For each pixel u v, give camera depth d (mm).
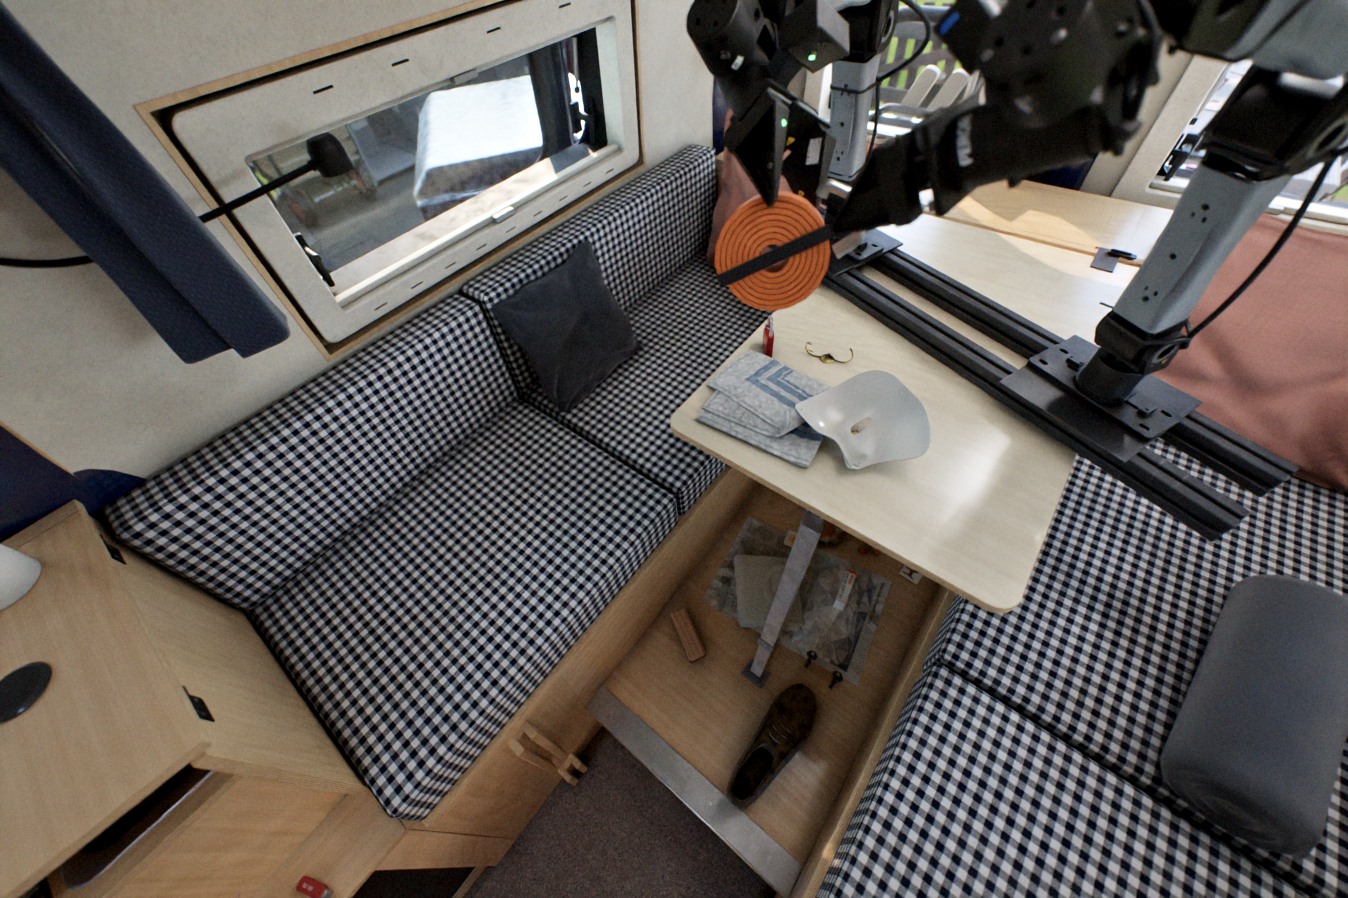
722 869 1205
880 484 747
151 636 617
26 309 630
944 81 3481
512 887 1214
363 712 827
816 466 776
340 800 845
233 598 911
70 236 560
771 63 578
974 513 706
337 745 821
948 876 648
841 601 1296
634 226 1313
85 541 705
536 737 975
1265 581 754
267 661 872
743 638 1303
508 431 1190
